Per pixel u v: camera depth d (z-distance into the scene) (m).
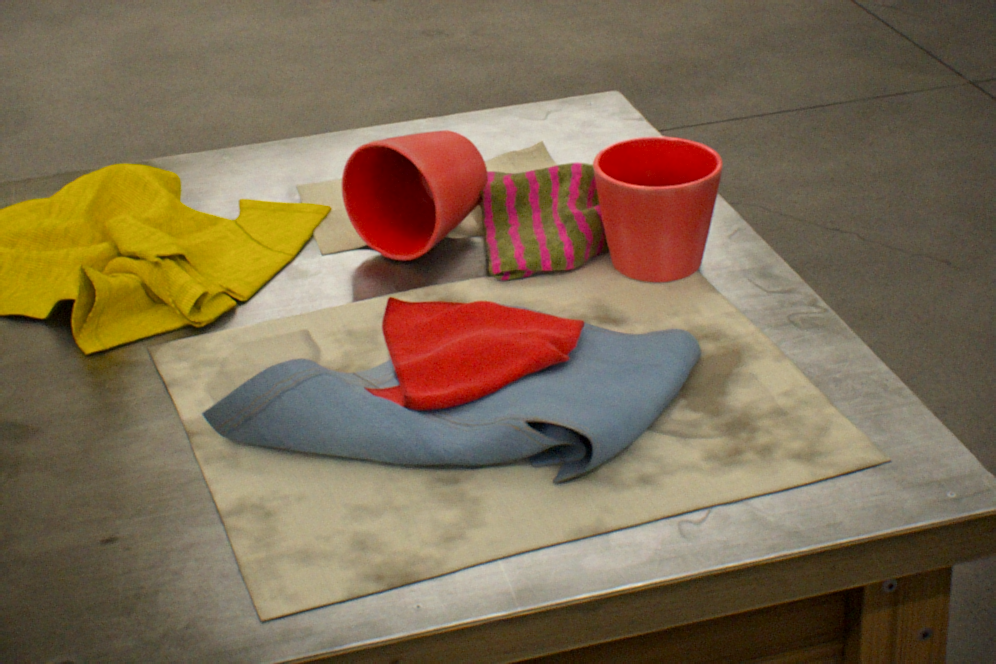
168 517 1.332
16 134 4.262
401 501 1.337
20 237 1.704
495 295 1.607
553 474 1.360
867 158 3.972
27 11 5.011
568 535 1.292
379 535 1.301
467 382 1.452
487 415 1.408
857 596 1.351
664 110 4.245
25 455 1.411
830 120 4.160
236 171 1.860
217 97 4.416
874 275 3.505
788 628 1.365
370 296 1.616
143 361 1.531
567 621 1.236
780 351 1.504
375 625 1.214
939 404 3.095
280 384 1.388
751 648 1.362
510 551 1.278
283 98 4.395
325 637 1.205
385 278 1.644
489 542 1.288
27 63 4.663
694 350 1.473
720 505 1.319
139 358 1.535
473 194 1.679
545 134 1.913
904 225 3.685
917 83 4.332
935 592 1.358
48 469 1.393
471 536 1.296
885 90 4.301
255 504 1.340
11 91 4.499
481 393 1.435
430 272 1.651
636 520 1.305
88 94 4.463
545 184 1.685
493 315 1.542
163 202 1.712
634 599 1.244
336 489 1.354
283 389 1.386
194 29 4.838
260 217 1.754
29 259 1.666
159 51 4.704
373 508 1.331
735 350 1.509
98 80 4.542
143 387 1.494
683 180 1.656
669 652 1.342
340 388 1.396
